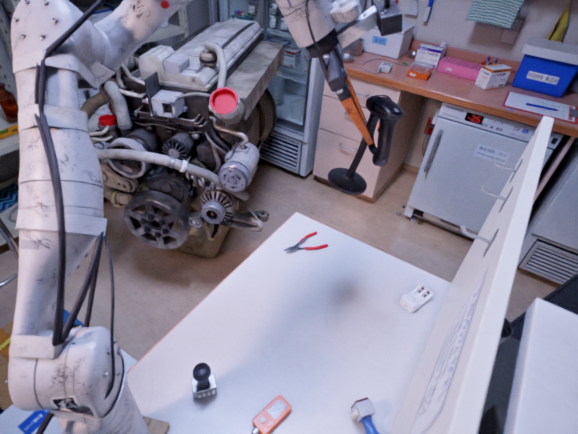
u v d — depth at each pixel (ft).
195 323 2.850
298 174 9.217
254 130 7.505
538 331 1.139
